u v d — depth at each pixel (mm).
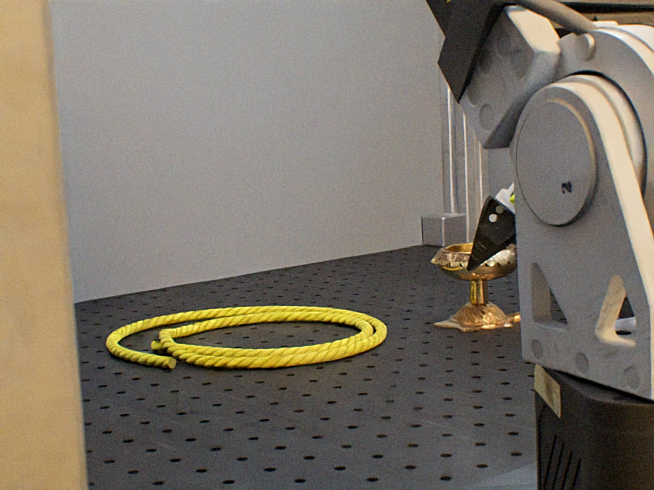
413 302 1030
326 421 673
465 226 1386
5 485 111
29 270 111
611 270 321
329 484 566
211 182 1198
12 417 111
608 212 320
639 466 316
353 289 1112
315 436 646
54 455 114
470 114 381
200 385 771
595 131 321
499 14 370
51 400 114
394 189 1361
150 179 1153
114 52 1117
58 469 115
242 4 1206
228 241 1217
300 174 1271
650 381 311
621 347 320
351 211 1321
